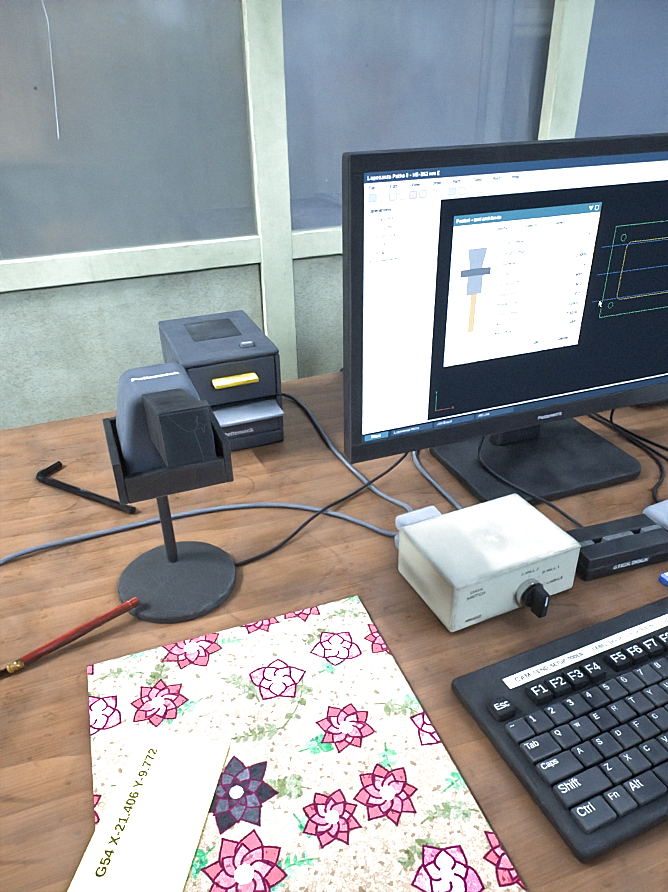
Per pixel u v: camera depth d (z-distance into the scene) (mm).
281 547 770
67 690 597
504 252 737
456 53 3259
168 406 401
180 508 842
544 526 693
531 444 942
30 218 2905
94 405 1463
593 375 868
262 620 664
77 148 2851
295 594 701
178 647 635
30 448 983
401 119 3305
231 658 622
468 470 884
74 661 626
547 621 661
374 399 765
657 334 875
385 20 3073
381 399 768
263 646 634
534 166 702
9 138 2747
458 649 631
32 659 619
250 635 647
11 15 2572
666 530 777
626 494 852
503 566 639
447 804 496
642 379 903
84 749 545
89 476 912
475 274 737
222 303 1466
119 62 2768
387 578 720
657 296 845
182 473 502
